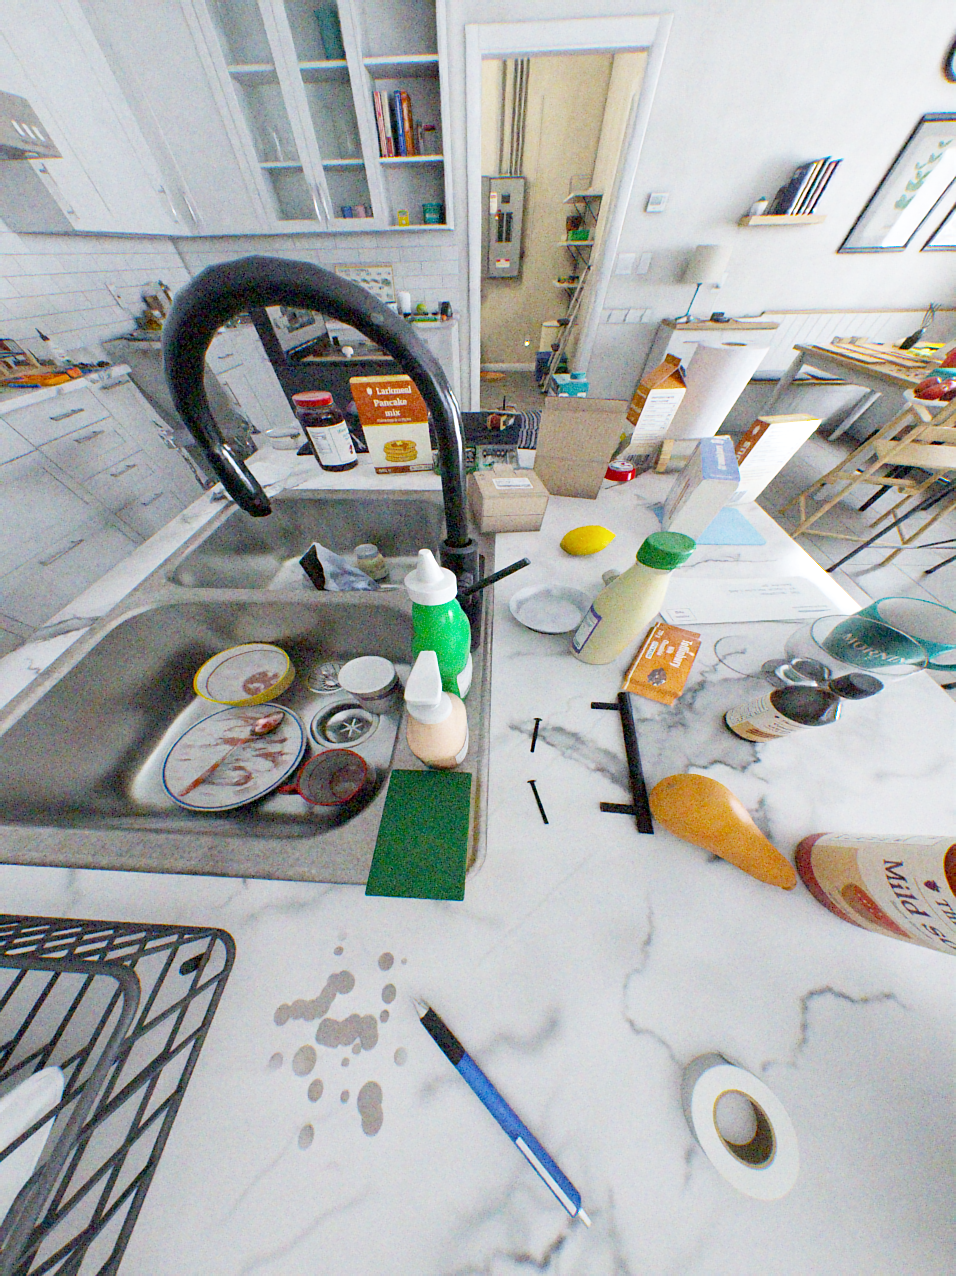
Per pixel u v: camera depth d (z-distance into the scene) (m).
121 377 1.701
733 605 0.478
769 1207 0.182
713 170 2.184
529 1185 0.187
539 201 3.682
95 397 1.595
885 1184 0.186
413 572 0.234
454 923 0.261
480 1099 0.202
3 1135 0.154
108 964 0.169
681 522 0.538
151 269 2.415
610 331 2.916
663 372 0.637
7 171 1.561
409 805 0.284
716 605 0.478
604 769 0.336
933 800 0.312
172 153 2.061
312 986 0.240
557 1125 0.200
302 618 0.541
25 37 1.511
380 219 2.250
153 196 2.090
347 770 0.517
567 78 3.068
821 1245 0.175
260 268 0.199
